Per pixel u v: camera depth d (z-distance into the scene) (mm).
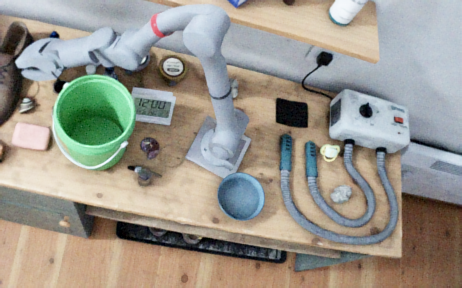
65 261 1627
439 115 1380
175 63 1176
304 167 1194
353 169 1206
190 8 730
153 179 1075
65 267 1619
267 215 1118
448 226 2140
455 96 1257
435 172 1633
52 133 1047
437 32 1005
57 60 936
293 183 1169
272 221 1116
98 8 1101
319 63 1158
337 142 1251
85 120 1077
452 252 2092
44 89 1081
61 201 1061
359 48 881
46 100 1072
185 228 1374
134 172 1052
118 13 1114
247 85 1239
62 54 922
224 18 727
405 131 1199
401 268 1985
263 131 1200
